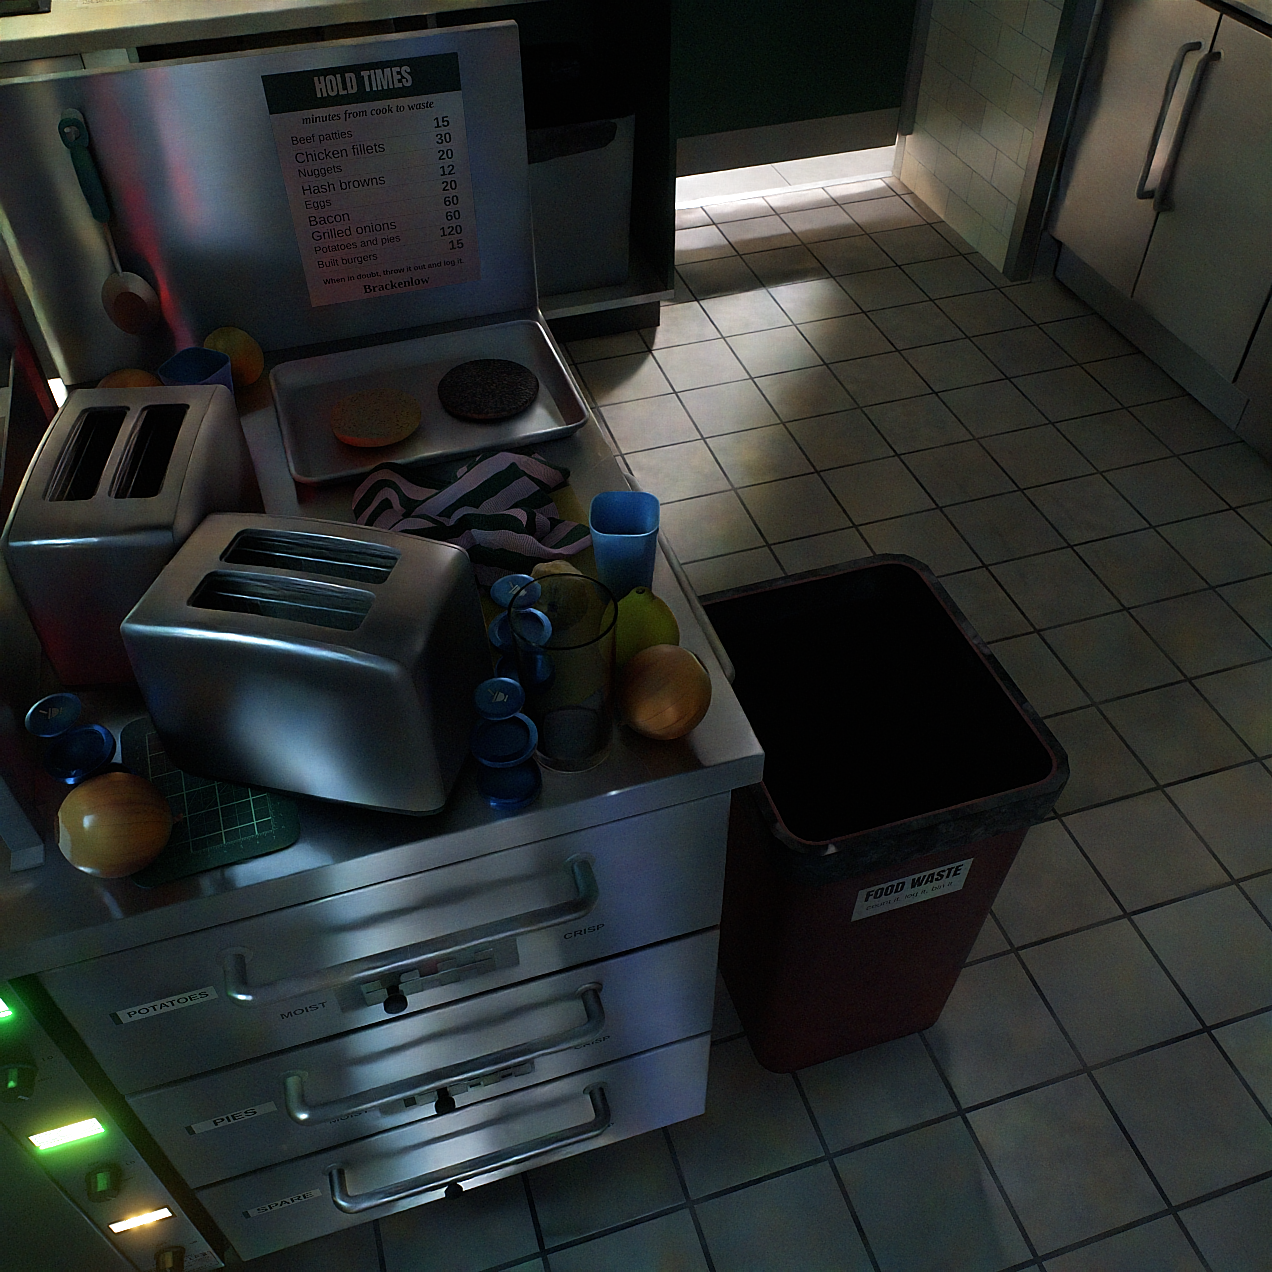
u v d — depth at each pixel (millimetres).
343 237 1393
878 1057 1765
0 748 894
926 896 1459
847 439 2854
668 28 2653
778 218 3666
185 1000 1015
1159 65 2719
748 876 1516
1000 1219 1603
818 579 1591
